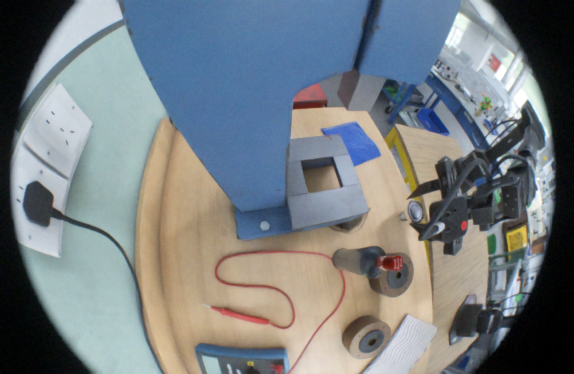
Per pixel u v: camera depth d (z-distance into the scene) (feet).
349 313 0.669
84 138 0.296
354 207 0.709
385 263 0.387
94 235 0.370
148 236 0.732
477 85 3.423
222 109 0.238
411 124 4.315
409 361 0.371
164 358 0.340
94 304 0.197
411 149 1.433
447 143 1.528
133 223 0.687
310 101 1.390
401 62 0.166
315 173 1.063
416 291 0.672
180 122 0.237
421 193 0.677
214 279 0.764
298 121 1.273
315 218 0.690
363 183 1.031
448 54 4.556
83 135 0.287
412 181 1.366
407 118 4.441
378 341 0.465
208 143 0.306
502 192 0.209
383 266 0.395
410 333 0.515
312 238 0.880
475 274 0.710
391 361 0.422
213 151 0.334
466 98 2.138
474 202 0.346
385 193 0.997
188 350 0.507
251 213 0.847
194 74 0.168
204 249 0.840
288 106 0.261
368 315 0.642
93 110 0.384
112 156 0.570
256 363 0.457
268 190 0.605
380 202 0.969
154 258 0.725
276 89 0.224
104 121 0.484
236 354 0.490
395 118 4.907
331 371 0.468
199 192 1.000
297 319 0.670
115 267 0.441
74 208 0.278
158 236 0.831
